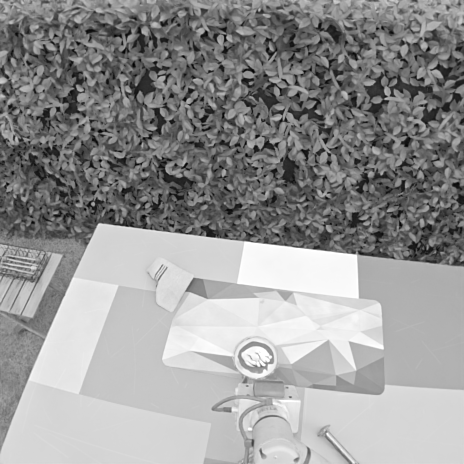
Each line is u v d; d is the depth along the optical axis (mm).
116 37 1305
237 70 1334
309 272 1173
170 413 910
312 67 1339
